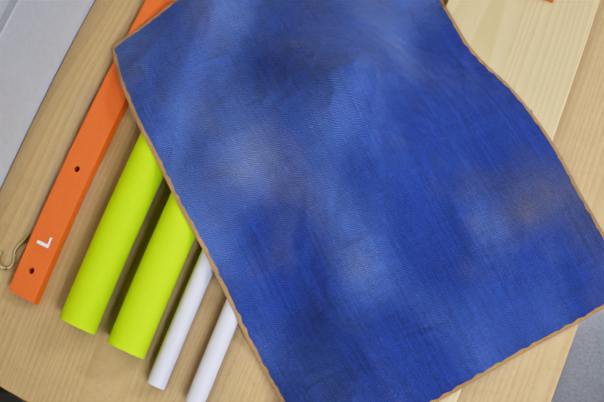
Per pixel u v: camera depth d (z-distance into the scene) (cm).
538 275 83.7
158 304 80.8
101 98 88.1
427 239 83.7
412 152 82.9
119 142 88.1
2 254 85.3
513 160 85.3
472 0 90.3
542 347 82.5
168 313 83.6
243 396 81.6
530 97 87.5
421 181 83.6
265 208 83.5
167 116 84.4
